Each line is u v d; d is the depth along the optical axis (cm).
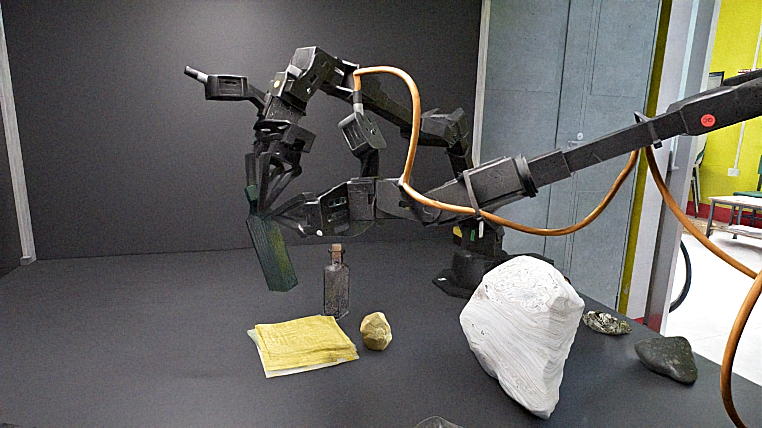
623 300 212.1
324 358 68.6
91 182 114.2
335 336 75.4
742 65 509.4
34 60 105.5
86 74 109.1
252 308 87.8
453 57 135.4
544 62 167.7
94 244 117.3
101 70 109.8
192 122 118.1
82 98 109.9
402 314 86.8
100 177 114.5
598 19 172.1
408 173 45.4
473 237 101.1
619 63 179.5
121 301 89.6
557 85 171.9
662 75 188.8
